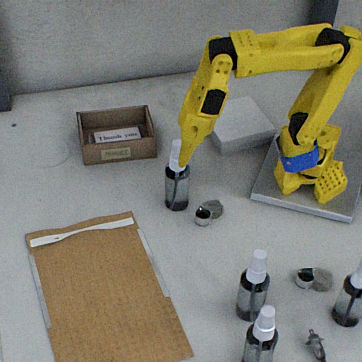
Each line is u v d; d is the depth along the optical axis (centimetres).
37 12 97.8
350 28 73.4
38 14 98.1
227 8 105.9
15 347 74.1
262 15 108.7
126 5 100.7
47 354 73.6
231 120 98.5
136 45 106.5
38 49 102.5
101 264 80.5
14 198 90.7
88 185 92.8
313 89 77.7
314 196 90.1
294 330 76.4
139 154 96.0
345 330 76.5
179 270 82.3
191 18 105.5
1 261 82.8
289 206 89.7
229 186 93.2
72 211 89.2
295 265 83.2
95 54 105.8
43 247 84.1
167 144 99.4
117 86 109.4
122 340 74.3
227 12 106.4
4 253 83.8
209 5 104.6
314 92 78.4
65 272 80.2
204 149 98.7
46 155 97.0
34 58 103.5
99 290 78.6
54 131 100.9
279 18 110.1
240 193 92.2
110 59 107.3
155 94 108.1
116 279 79.8
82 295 78.2
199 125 74.7
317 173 86.5
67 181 93.3
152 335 74.9
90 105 105.7
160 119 103.5
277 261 83.6
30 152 97.4
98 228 86.5
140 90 108.7
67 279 79.6
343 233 87.2
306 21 112.1
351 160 95.4
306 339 75.5
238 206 90.4
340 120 104.0
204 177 94.4
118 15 101.6
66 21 100.1
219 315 77.7
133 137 99.0
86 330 75.3
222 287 80.6
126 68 109.4
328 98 75.1
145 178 94.1
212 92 71.2
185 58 111.1
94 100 106.6
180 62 111.4
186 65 112.2
